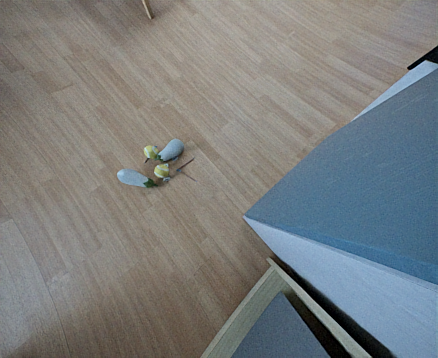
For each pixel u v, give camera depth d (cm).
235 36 79.1
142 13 82.8
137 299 43.6
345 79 69.5
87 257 47.1
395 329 13.5
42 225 50.1
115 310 43.0
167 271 45.5
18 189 53.8
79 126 61.9
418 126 16.1
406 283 8.1
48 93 66.4
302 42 77.1
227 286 44.3
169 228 49.4
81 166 56.5
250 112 64.9
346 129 39.0
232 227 49.5
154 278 45.0
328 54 74.3
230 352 35.1
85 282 45.1
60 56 72.6
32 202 52.4
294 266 32.5
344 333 20.9
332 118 63.4
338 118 63.4
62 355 41.0
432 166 10.5
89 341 41.5
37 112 63.4
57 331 42.3
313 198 17.7
